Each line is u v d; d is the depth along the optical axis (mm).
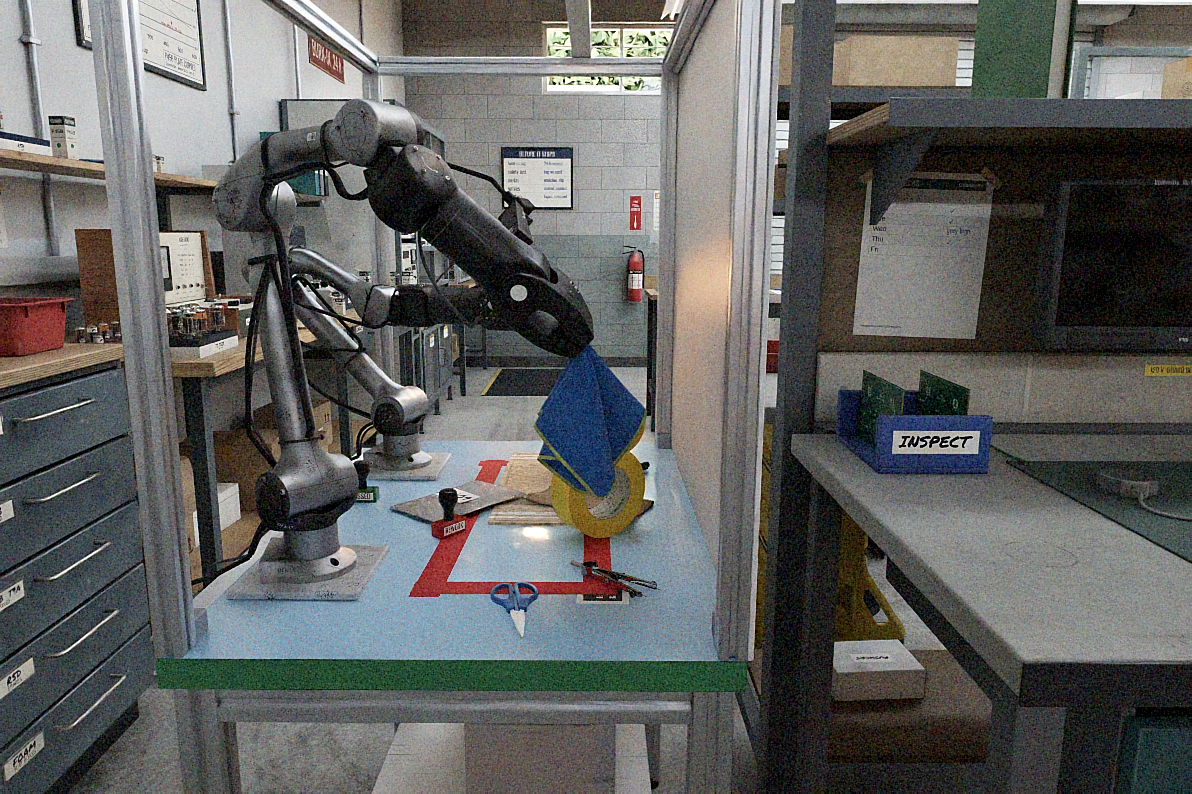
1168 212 1112
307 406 985
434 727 1653
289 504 966
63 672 1699
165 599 831
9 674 1539
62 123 2272
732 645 838
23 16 2414
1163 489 990
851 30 7178
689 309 1367
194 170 3456
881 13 6877
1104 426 1313
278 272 989
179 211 3331
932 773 1884
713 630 877
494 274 874
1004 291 1334
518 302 878
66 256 2540
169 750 1957
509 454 1626
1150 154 1295
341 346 1485
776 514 1399
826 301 1337
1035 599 693
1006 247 1321
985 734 1710
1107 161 1297
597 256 7596
